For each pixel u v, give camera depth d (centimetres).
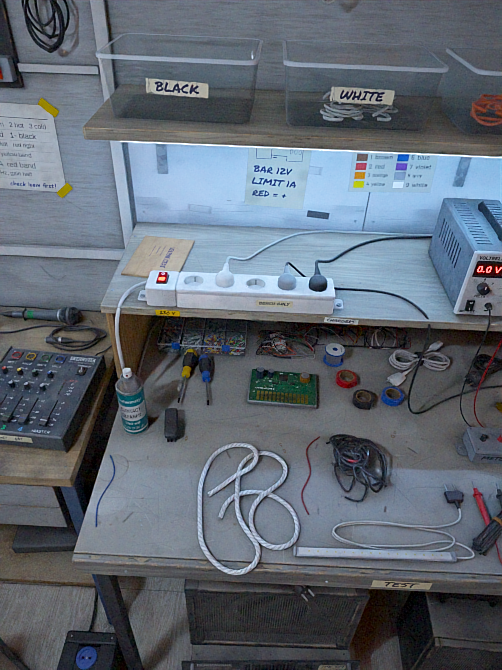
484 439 114.3
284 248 126.2
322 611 125.4
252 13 104.3
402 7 102.6
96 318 151.1
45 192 131.2
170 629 160.4
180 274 107.8
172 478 109.6
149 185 128.0
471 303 103.9
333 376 135.0
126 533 99.7
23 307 153.9
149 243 125.4
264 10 103.9
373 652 157.0
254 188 127.4
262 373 130.2
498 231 102.0
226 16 104.9
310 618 128.2
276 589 118.7
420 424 123.2
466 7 102.2
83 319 150.6
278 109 102.0
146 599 167.2
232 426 121.1
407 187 125.6
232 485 108.7
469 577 94.9
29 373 125.9
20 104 117.4
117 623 121.9
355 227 133.1
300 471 111.9
